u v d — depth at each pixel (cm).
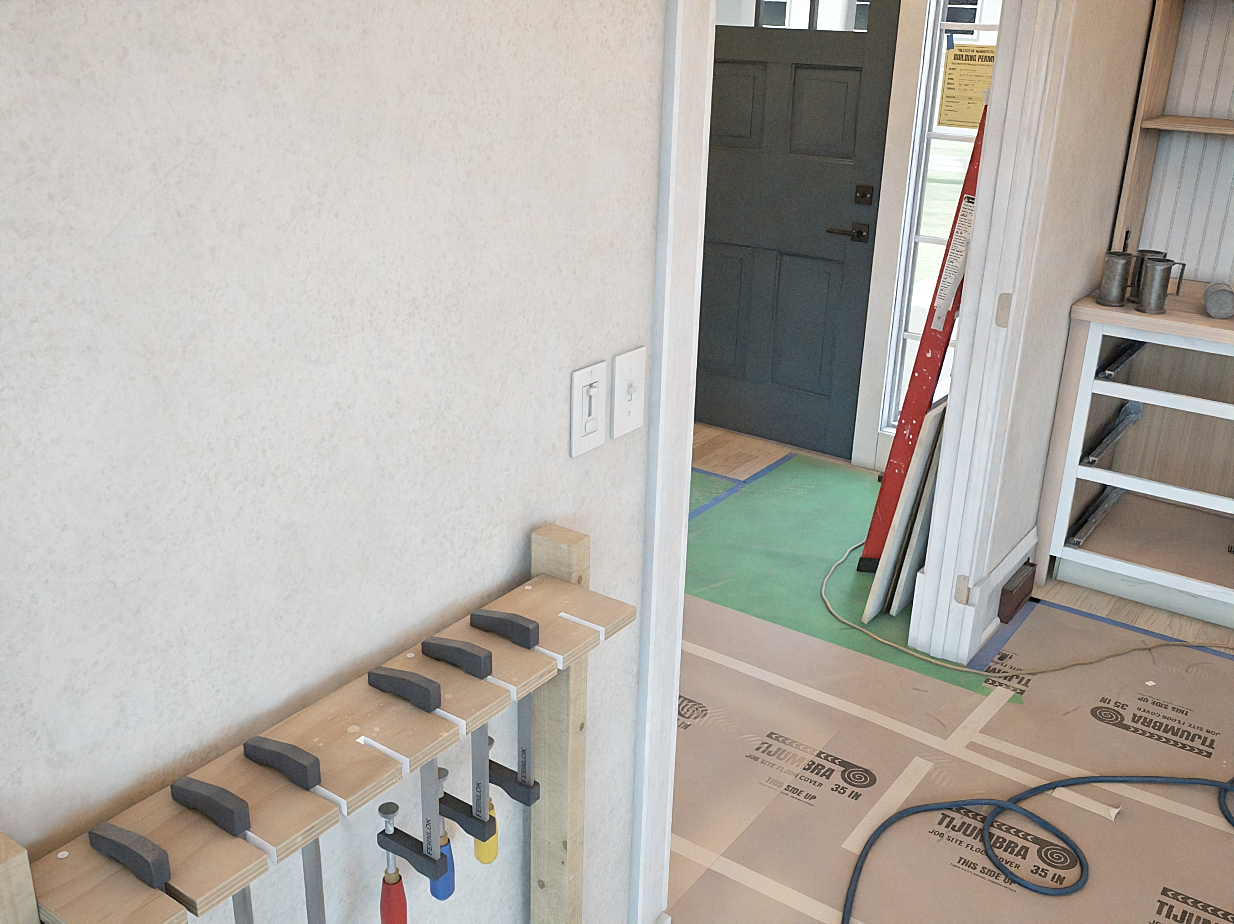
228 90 99.3
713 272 489.4
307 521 118.1
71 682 100.1
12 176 86.2
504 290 134.8
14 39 84.1
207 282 102.0
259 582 114.8
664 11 147.6
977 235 297.6
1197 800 279.8
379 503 126.0
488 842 143.7
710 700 313.3
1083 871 253.6
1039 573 380.4
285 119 104.7
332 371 116.2
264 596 115.7
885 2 417.7
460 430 134.2
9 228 86.9
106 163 91.9
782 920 239.2
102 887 94.1
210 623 111.0
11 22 83.6
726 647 339.1
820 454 485.8
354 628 127.4
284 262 108.3
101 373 95.7
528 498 148.0
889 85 425.2
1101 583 377.5
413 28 114.5
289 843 100.3
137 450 100.1
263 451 111.4
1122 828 269.3
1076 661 337.7
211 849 98.6
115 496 99.4
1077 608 367.7
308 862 110.2
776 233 467.6
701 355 504.3
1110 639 350.1
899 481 370.7
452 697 120.9
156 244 97.1
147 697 107.0
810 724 304.3
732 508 431.3
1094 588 379.2
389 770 109.3
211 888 94.4
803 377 479.2
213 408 105.6
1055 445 365.6
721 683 321.2
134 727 106.6
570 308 145.9
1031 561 378.0
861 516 427.6
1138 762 293.2
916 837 264.3
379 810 127.7
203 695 112.3
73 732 101.4
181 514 105.4
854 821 268.8
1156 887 251.5
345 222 113.1
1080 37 294.5
